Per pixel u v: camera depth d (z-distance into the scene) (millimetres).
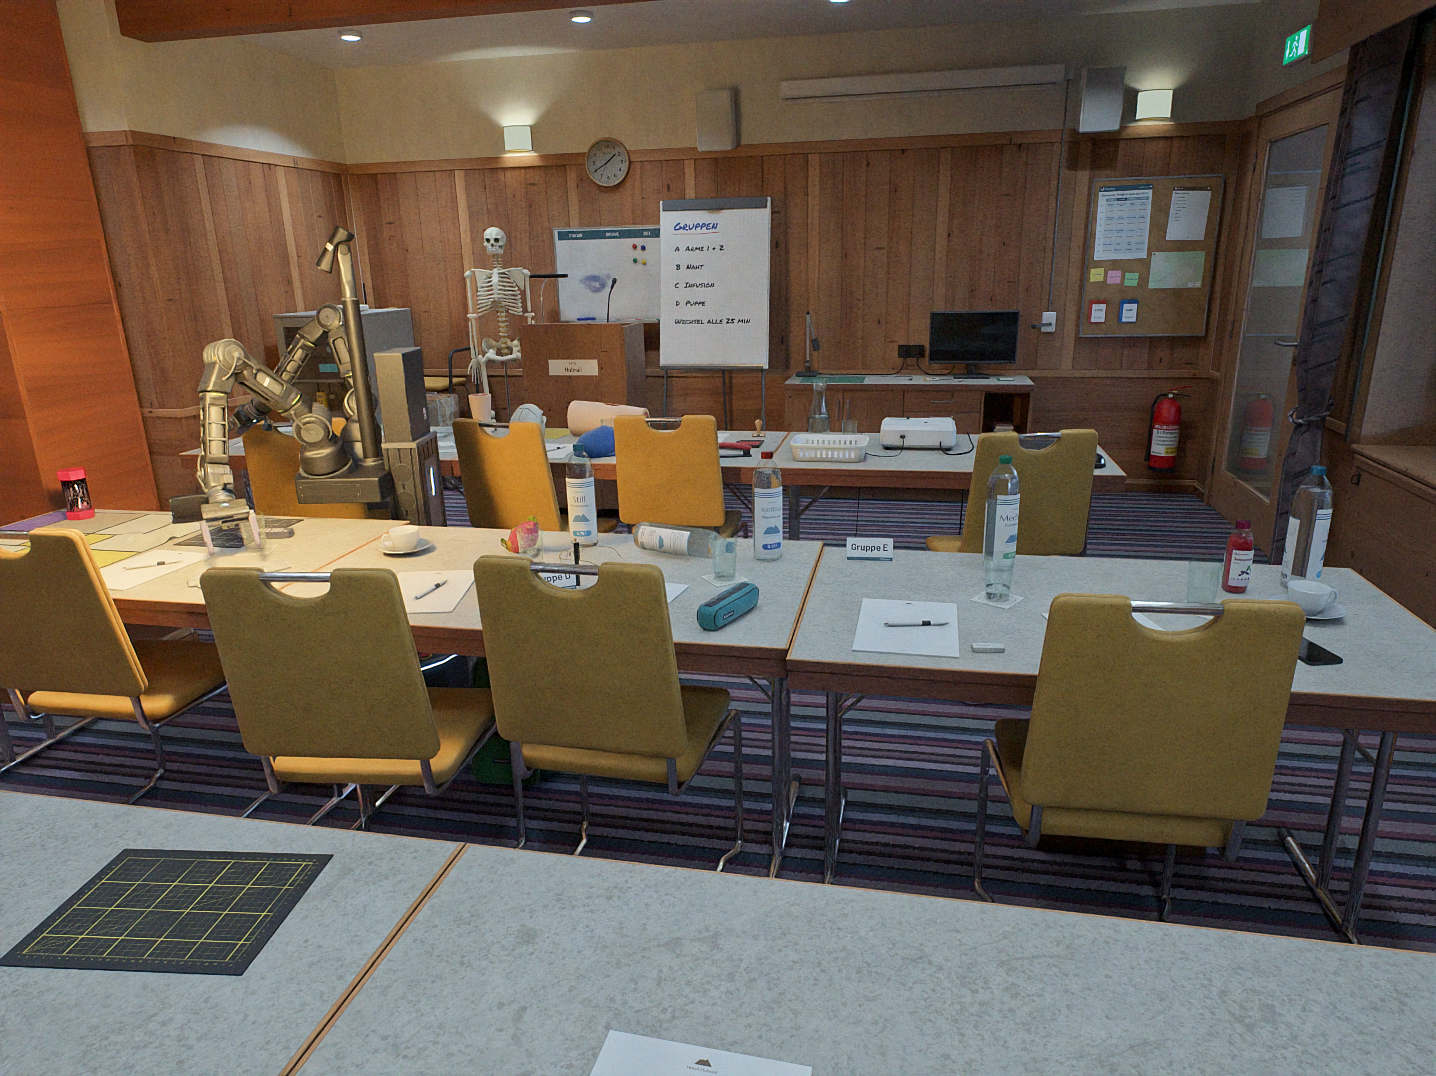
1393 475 3461
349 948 1082
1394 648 1817
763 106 5793
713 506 3523
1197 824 1737
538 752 2051
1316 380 3890
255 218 5594
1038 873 2332
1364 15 3454
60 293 3136
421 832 2561
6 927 1130
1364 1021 947
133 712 2312
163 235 4920
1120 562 2355
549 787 2766
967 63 5494
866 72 5619
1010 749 2015
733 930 1096
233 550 2633
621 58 5883
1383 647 1823
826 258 5981
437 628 2045
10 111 2940
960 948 1059
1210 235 5465
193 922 1128
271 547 2645
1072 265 5696
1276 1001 975
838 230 5916
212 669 2515
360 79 6262
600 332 5283
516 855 1245
